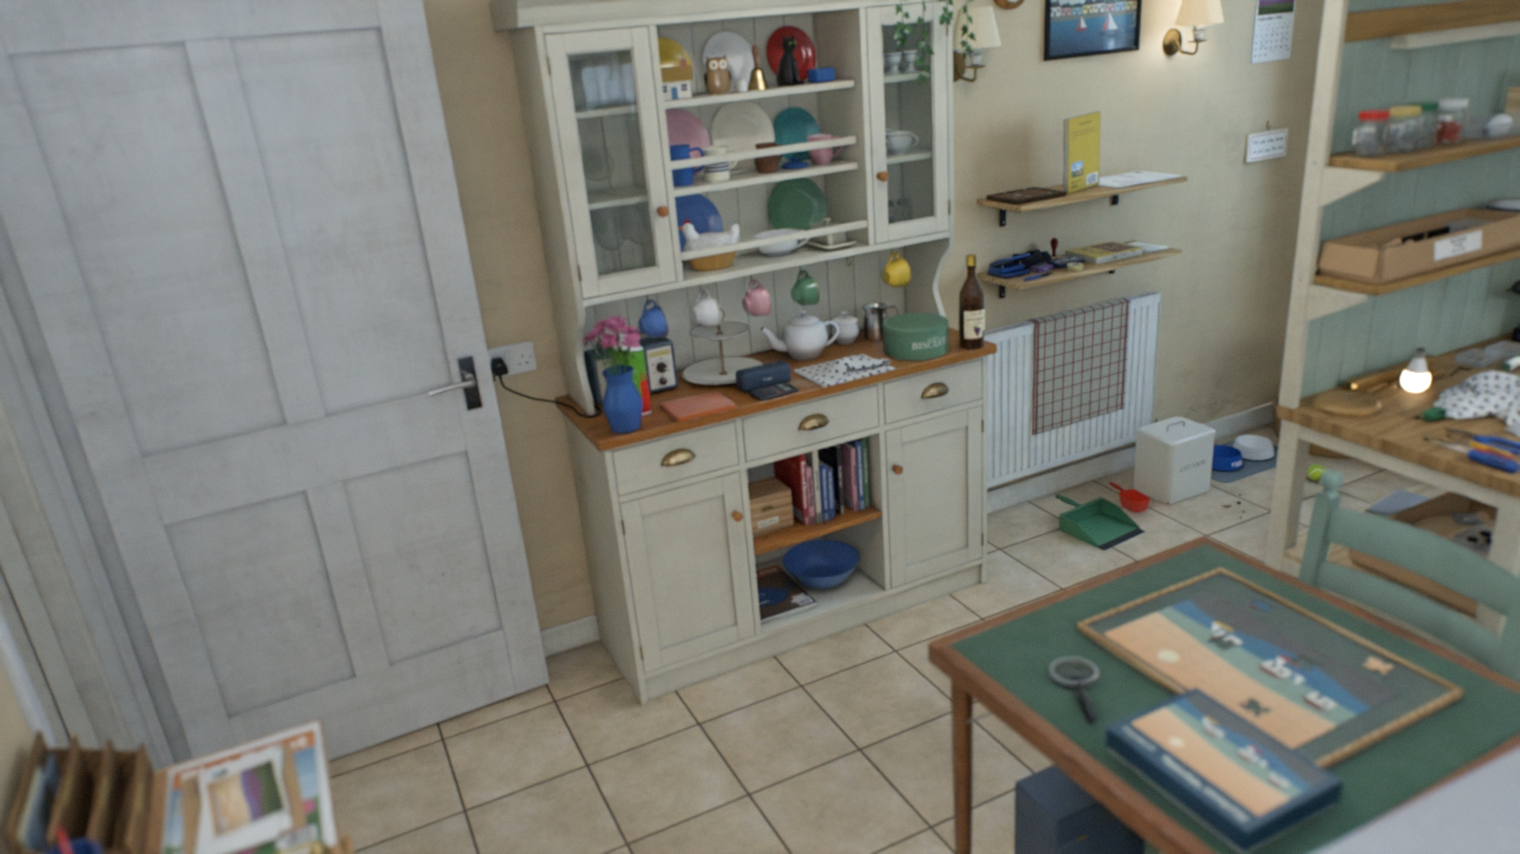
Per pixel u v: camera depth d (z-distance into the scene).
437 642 2.936
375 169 2.492
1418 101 2.406
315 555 2.698
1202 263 4.081
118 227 2.278
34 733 1.590
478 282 2.846
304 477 2.613
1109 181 3.597
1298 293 2.405
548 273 2.896
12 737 1.508
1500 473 2.093
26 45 2.099
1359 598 2.069
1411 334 2.672
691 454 2.809
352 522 2.706
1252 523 3.721
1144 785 1.588
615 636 3.118
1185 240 4.001
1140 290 3.975
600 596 3.183
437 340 2.684
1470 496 2.159
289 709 2.774
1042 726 1.736
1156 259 3.639
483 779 2.760
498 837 2.553
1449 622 1.914
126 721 2.630
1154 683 1.819
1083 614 2.040
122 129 2.229
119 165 2.246
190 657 2.610
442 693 2.976
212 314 2.417
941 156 3.053
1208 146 3.904
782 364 2.949
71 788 1.485
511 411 3.001
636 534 2.822
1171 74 3.717
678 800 2.624
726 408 2.796
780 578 3.385
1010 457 3.829
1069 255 3.665
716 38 2.894
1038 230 3.664
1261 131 4.004
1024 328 3.670
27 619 2.508
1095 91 3.589
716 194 3.048
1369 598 2.052
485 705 3.069
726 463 2.882
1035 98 3.485
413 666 2.908
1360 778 1.565
